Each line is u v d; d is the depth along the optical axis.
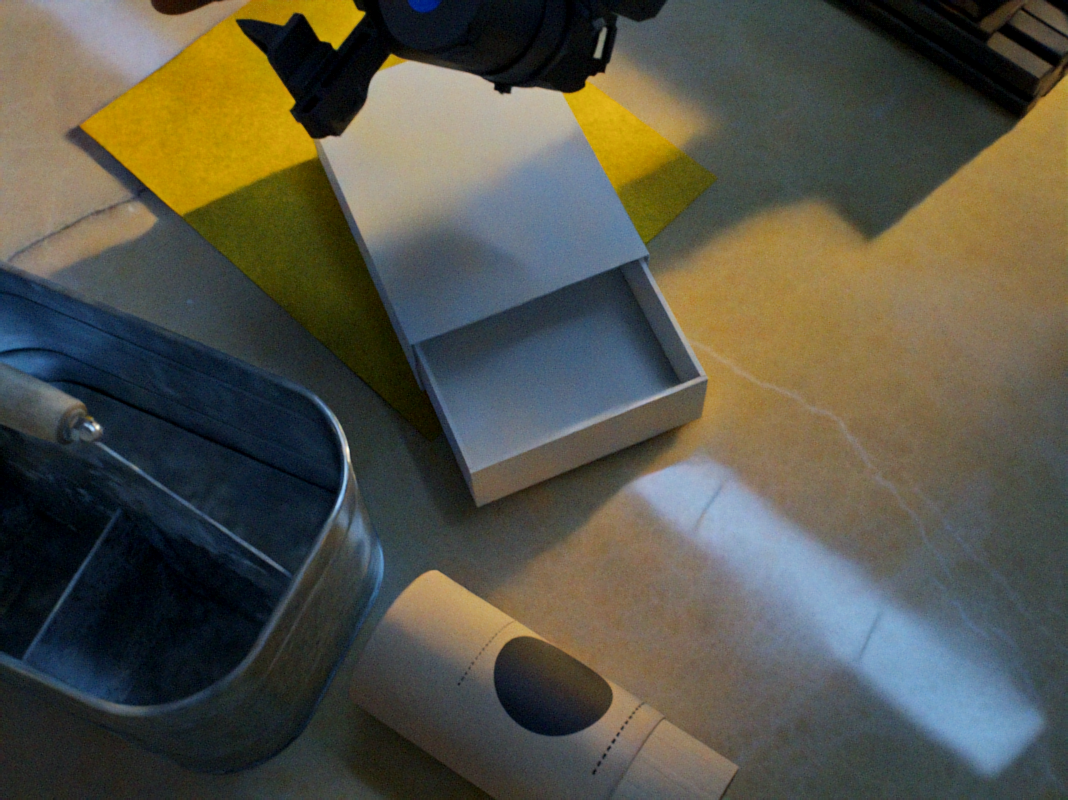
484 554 0.781
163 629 0.757
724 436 0.810
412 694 0.674
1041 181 0.885
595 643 0.757
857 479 0.796
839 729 0.733
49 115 0.928
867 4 0.935
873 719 0.735
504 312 0.840
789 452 0.805
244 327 0.852
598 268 0.794
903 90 0.920
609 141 0.905
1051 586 0.765
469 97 0.851
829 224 0.875
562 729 0.656
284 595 0.627
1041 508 0.786
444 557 0.781
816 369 0.829
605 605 0.766
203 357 0.697
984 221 0.873
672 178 0.891
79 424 0.563
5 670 0.684
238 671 0.612
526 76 0.628
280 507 0.793
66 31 0.960
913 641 0.753
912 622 0.758
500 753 0.660
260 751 0.716
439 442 0.813
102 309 0.698
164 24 0.961
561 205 0.814
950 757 0.725
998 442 0.805
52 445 0.616
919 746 0.728
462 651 0.674
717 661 0.750
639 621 0.761
